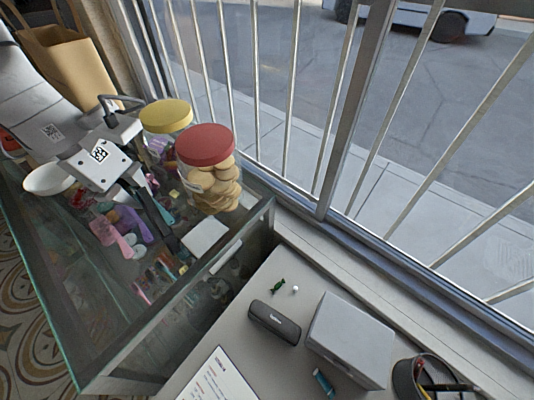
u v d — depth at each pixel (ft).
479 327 1.649
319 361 1.614
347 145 1.589
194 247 2.341
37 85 0.935
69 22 2.748
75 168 1.056
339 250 2.124
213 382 1.510
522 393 1.465
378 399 1.485
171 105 1.695
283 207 2.456
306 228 2.281
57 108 0.978
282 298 1.895
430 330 1.695
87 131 1.060
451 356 1.590
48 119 0.949
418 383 1.490
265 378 1.546
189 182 1.406
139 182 1.329
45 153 0.990
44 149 0.977
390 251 1.951
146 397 3.183
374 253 2.030
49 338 3.630
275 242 2.678
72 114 1.022
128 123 0.922
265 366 1.590
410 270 1.882
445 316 1.751
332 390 1.480
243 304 1.858
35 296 4.049
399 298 1.845
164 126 1.516
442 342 1.648
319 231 2.260
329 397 1.467
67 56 2.030
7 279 4.240
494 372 1.535
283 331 1.625
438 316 1.760
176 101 1.738
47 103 0.951
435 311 1.784
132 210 2.757
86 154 1.098
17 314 3.852
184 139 1.411
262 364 1.597
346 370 1.425
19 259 4.505
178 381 1.528
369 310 1.844
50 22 2.630
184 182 1.456
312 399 1.479
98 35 2.899
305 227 2.289
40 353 3.498
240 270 2.733
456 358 1.583
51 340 3.613
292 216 2.378
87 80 2.227
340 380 1.546
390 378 1.557
